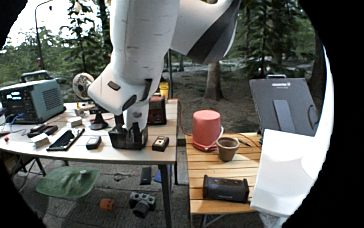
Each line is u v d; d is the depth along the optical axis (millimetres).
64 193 761
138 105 279
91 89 221
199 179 640
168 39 191
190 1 217
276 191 253
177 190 1113
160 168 415
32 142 499
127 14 153
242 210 472
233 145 756
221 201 520
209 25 211
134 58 195
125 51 188
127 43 178
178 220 876
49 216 874
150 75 225
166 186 461
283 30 3173
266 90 799
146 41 174
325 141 239
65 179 858
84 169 960
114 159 413
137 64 205
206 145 820
